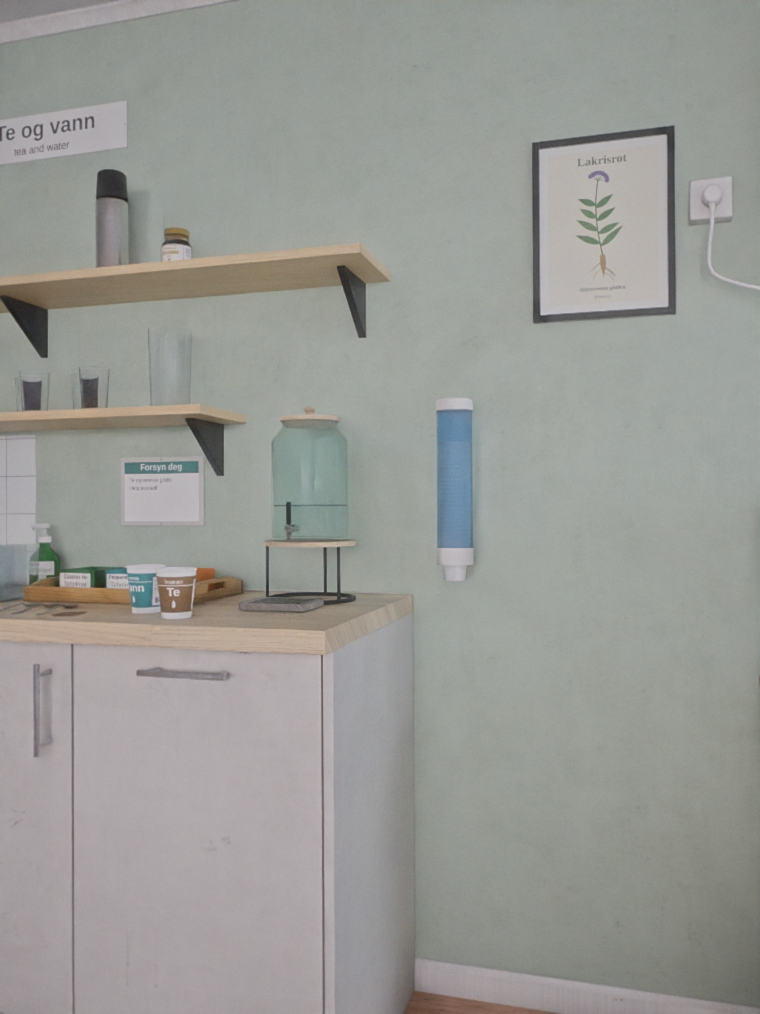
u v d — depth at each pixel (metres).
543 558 1.884
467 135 1.935
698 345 1.798
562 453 1.874
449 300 1.945
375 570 1.991
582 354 1.863
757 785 1.762
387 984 1.731
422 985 1.944
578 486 1.864
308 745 1.437
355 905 1.532
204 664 1.491
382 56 1.992
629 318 1.836
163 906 1.510
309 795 1.436
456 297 1.941
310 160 2.040
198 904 1.492
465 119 1.937
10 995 1.598
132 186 2.173
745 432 1.771
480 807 1.920
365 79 2.003
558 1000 1.860
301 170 2.046
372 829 1.637
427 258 1.960
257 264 1.838
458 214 1.940
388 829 1.746
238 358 2.089
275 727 1.453
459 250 1.939
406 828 1.888
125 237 2.040
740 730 1.771
